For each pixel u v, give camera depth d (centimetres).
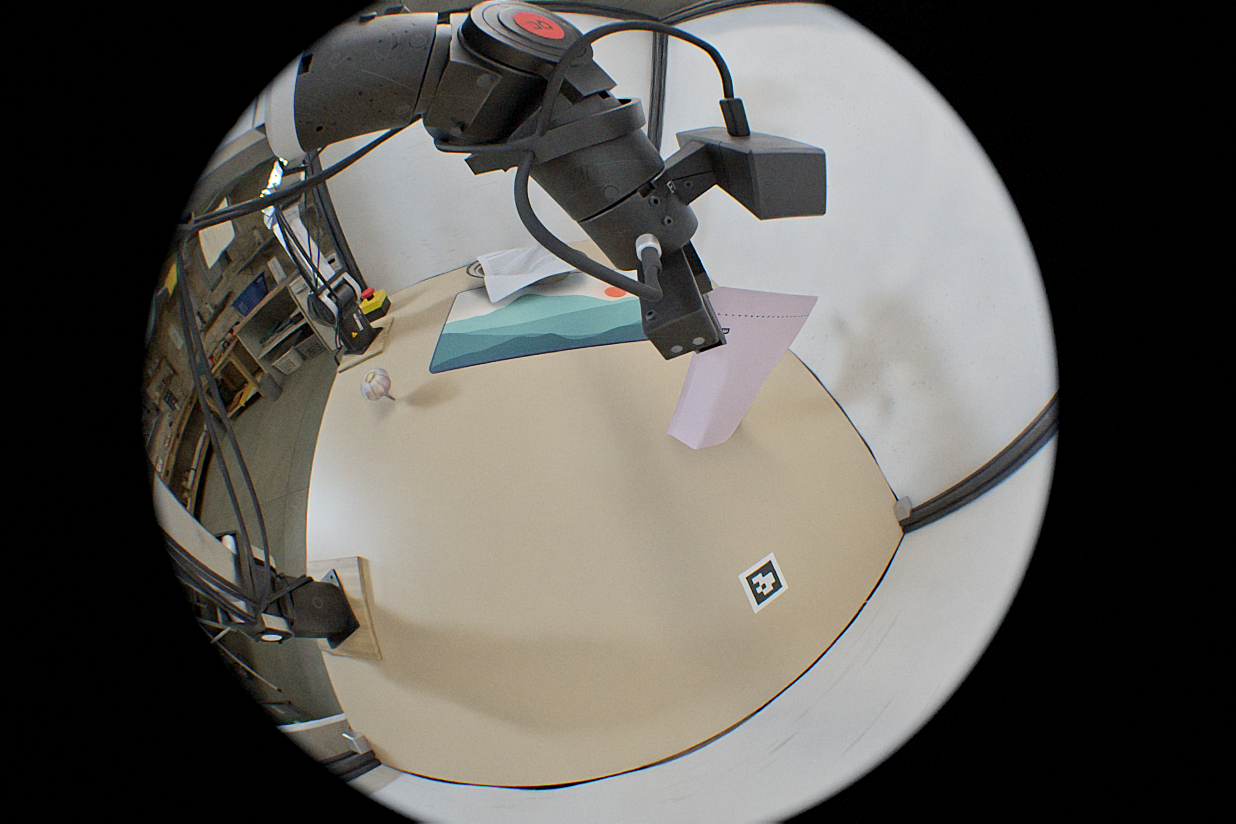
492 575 21.8
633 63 27.4
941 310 12.0
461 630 17.5
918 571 10.5
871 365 27.3
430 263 58.4
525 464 29.7
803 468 28.9
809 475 28.1
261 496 70.8
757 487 27.8
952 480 12.2
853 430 32.2
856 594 16.6
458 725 9.4
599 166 7.6
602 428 32.8
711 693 13.4
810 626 16.0
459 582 20.8
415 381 37.3
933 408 16.4
